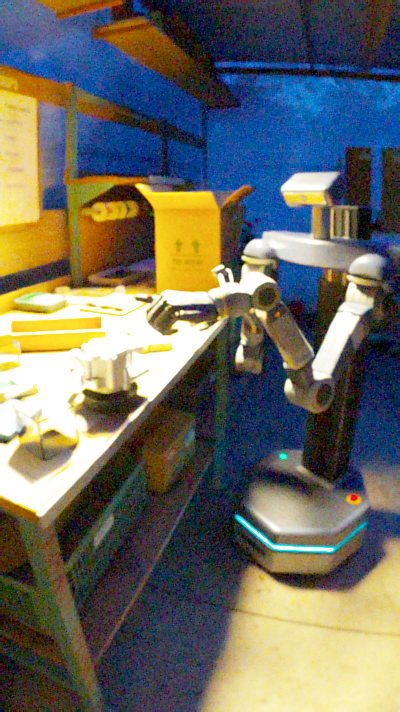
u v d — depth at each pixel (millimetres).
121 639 954
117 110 2136
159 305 750
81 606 876
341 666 811
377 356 3103
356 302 985
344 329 939
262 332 1305
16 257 1568
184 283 1607
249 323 1257
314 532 1128
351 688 736
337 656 846
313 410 859
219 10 2482
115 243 2192
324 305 1309
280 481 1398
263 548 1204
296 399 888
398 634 877
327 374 898
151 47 2030
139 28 1717
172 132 3057
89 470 600
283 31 2716
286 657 869
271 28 2690
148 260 2494
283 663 850
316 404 858
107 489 1352
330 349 935
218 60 3648
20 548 984
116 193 2171
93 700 641
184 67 2406
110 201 2116
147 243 2577
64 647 598
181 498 1345
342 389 1271
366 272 965
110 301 1560
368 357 3098
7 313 1438
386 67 3126
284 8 2330
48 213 1746
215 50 3351
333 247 1096
